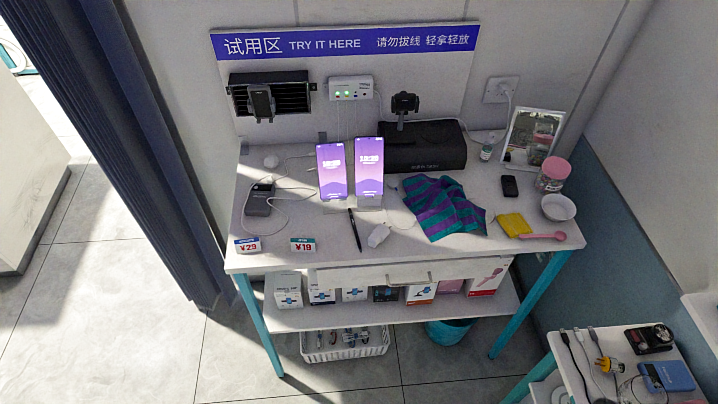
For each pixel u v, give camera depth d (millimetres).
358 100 1188
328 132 1268
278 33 1016
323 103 1185
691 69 964
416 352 1743
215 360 1713
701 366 985
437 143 1192
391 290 1390
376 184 1097
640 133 1134
